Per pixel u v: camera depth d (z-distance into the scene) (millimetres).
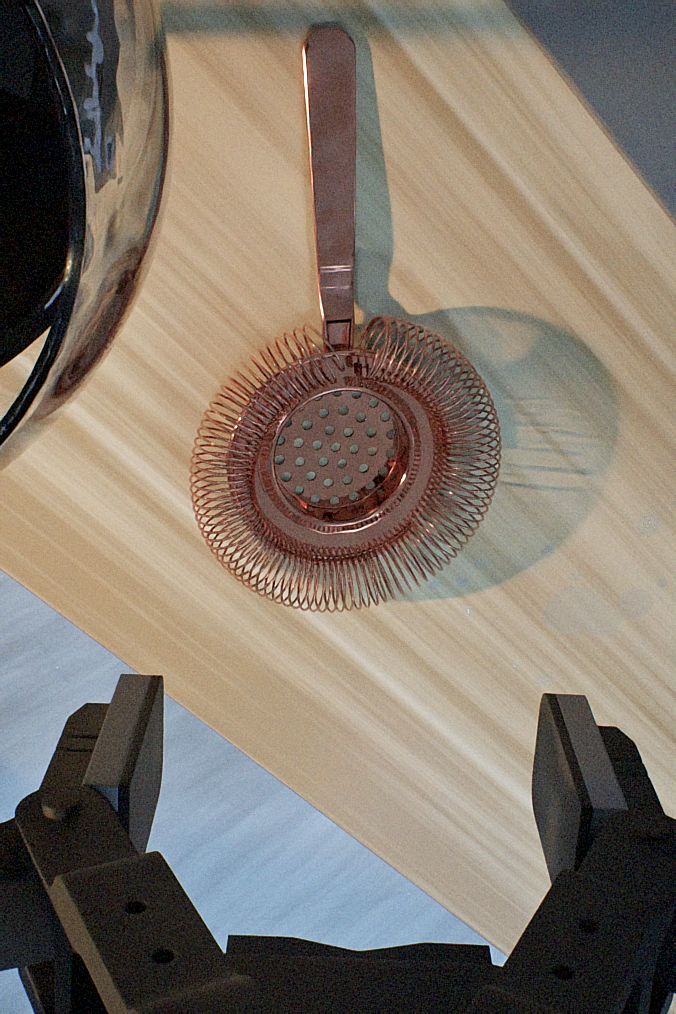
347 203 342
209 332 352
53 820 173
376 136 342
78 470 358
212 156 334
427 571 397
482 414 381
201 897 1399
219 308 350
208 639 389
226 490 347
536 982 141
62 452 355
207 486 364
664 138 355
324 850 1414
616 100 348
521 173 355
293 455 371
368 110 339
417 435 369
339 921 1457
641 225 370
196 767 1334
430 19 334
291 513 368
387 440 376
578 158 358
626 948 148
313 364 338
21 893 171
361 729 414
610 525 407
